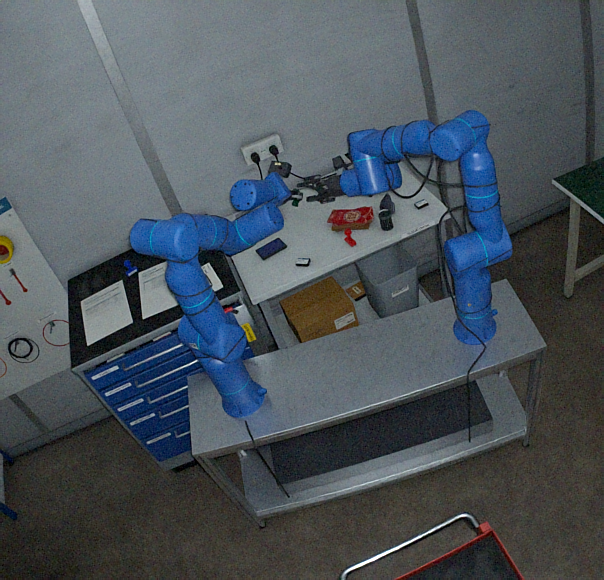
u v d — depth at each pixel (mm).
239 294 2070
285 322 2954
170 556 2358
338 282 3067
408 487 2360
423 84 2481
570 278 2744
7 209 2079
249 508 2220
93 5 1752
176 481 2662
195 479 2649
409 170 2772
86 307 2239
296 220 2393
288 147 2465
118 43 1896
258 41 2102
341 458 2275
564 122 2922
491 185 1542
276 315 3055
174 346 2072
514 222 3277
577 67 2699
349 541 2241
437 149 1485
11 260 2225
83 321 2182
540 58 2588
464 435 2257
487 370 1856
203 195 2463
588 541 1912
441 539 2139
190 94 2148
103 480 2753
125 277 2317
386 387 1893
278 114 2346
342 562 2176
